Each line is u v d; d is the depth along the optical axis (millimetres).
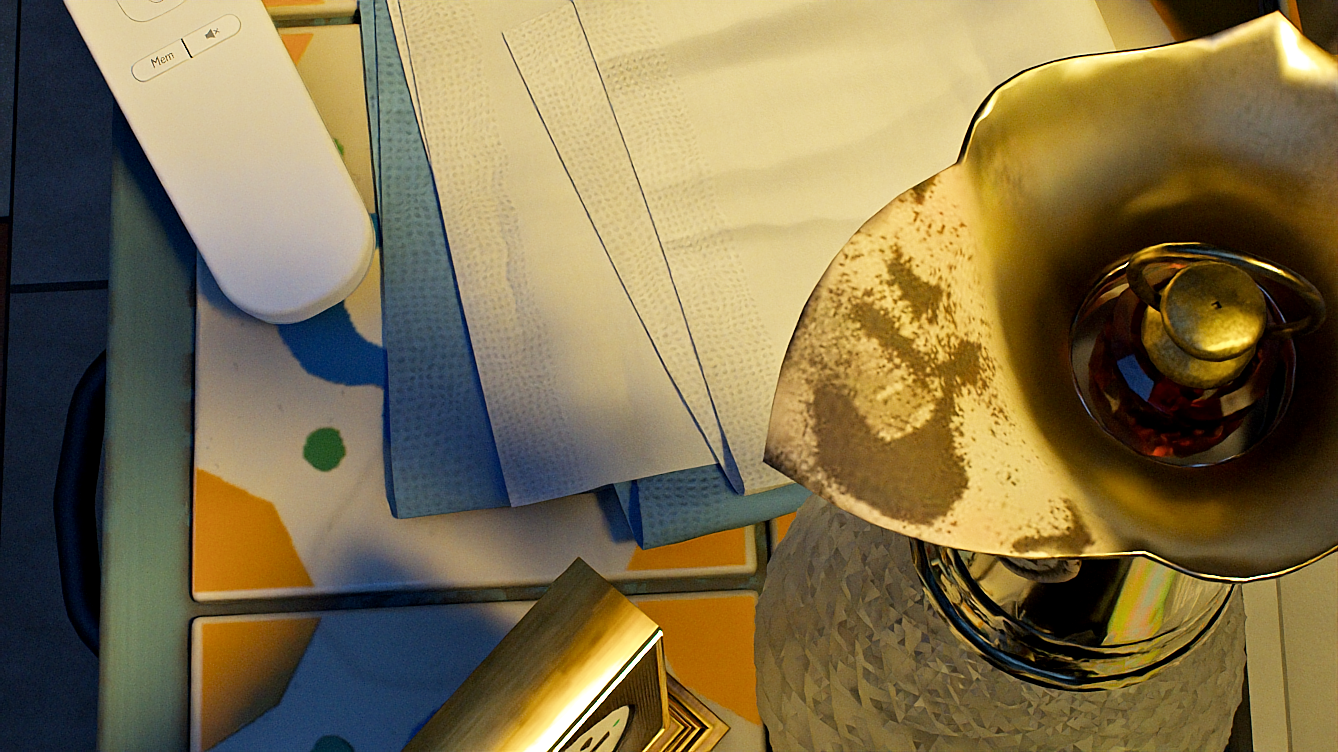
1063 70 223
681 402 494
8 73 1422
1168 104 228
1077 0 507
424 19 526
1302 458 224
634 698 404
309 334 508
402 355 504
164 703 489
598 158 512
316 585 492
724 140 512
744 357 496
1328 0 456
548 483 484
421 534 496
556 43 521
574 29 522
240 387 506
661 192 508
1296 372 237
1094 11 508
